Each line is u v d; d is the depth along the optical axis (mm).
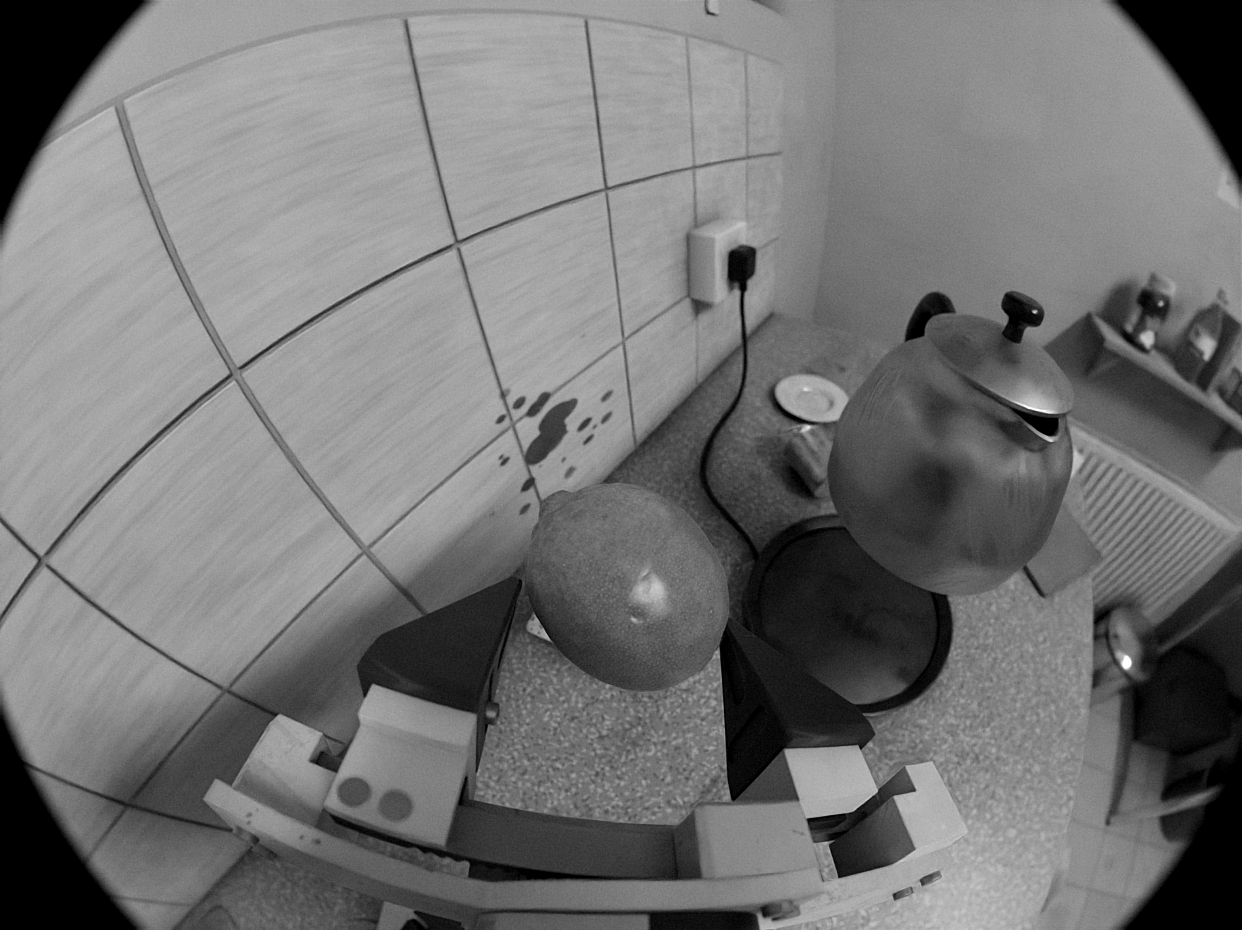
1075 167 424
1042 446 126
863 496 194
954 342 154
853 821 78
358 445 231
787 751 80
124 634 118
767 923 56
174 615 147
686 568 109
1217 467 424
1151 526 584
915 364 176
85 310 76
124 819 97
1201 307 340
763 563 377
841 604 342
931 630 310
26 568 65
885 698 279
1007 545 148
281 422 184
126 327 97
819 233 878
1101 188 406
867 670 297
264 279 148
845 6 493
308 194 146
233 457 165
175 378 126
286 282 158
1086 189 433
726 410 567
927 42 457
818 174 737
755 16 350
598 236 328
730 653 125
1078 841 507
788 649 320
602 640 103
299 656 231
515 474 364
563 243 301
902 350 192
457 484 313
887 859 61
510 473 358
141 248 90
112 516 110
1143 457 578
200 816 157
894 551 186
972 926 135
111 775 97
